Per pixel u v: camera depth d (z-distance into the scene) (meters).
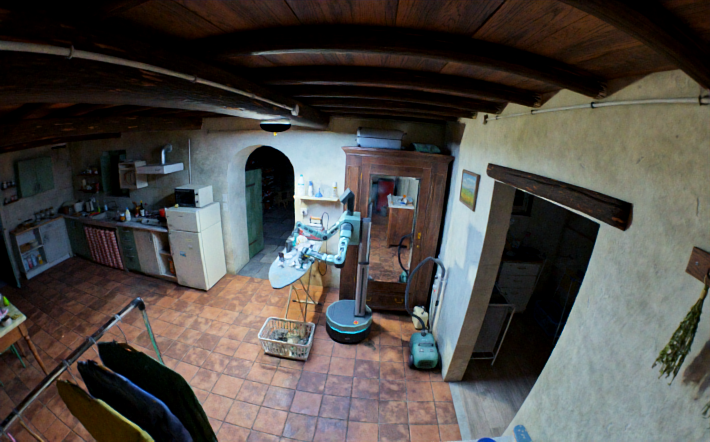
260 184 4.686
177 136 3.447
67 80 0.310
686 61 0.226
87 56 0.320
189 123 3.068
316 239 3.333
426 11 0.565
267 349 2.604
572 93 0.878
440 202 2.902
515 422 1.034
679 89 0.354
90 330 2.188
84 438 1.050
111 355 0.704
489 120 1.834
